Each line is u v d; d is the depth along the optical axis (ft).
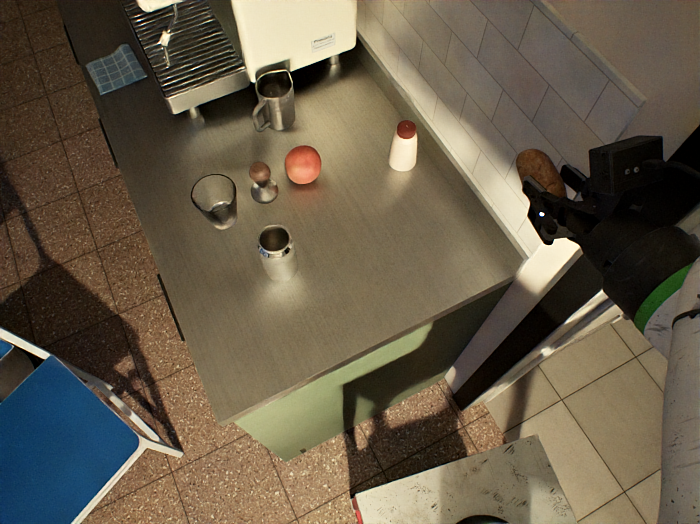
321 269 3.273
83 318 6.294
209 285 3.235
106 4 4.422
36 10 8.805
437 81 3.185
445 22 2.833
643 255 1.643
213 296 3.201
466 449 5.566
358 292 3.200
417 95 3.509
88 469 4.206
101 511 5.343
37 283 6.511
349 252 3.324
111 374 5.983
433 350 4.103
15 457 4.253
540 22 2.185
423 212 3.449
